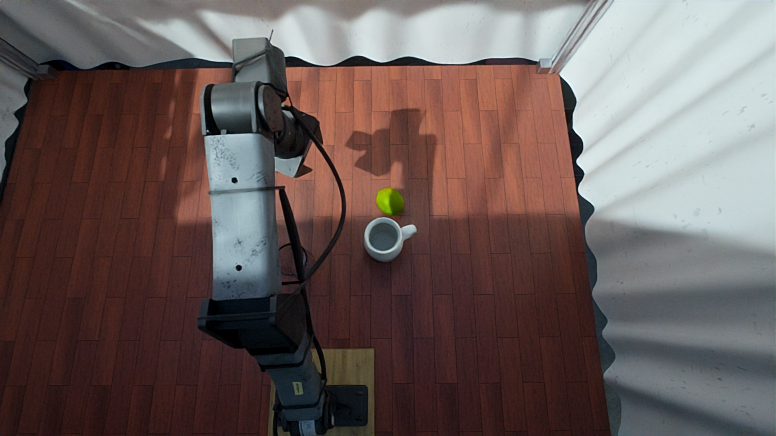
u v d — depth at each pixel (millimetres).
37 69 865
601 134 759
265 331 392
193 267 773
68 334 740
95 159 836
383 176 822
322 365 531
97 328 742
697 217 510
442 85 879
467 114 860
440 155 834
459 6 723
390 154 835
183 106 869
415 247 781
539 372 718
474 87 878
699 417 507
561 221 794
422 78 884
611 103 717
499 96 871
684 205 528
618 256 698
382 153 836
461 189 813
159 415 702
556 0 723
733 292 448
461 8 727
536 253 777
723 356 470
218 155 344
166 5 731
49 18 758
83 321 746
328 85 881
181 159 834
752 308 434
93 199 811
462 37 806
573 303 750
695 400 505
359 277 766
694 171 513
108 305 754
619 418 1482
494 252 778
